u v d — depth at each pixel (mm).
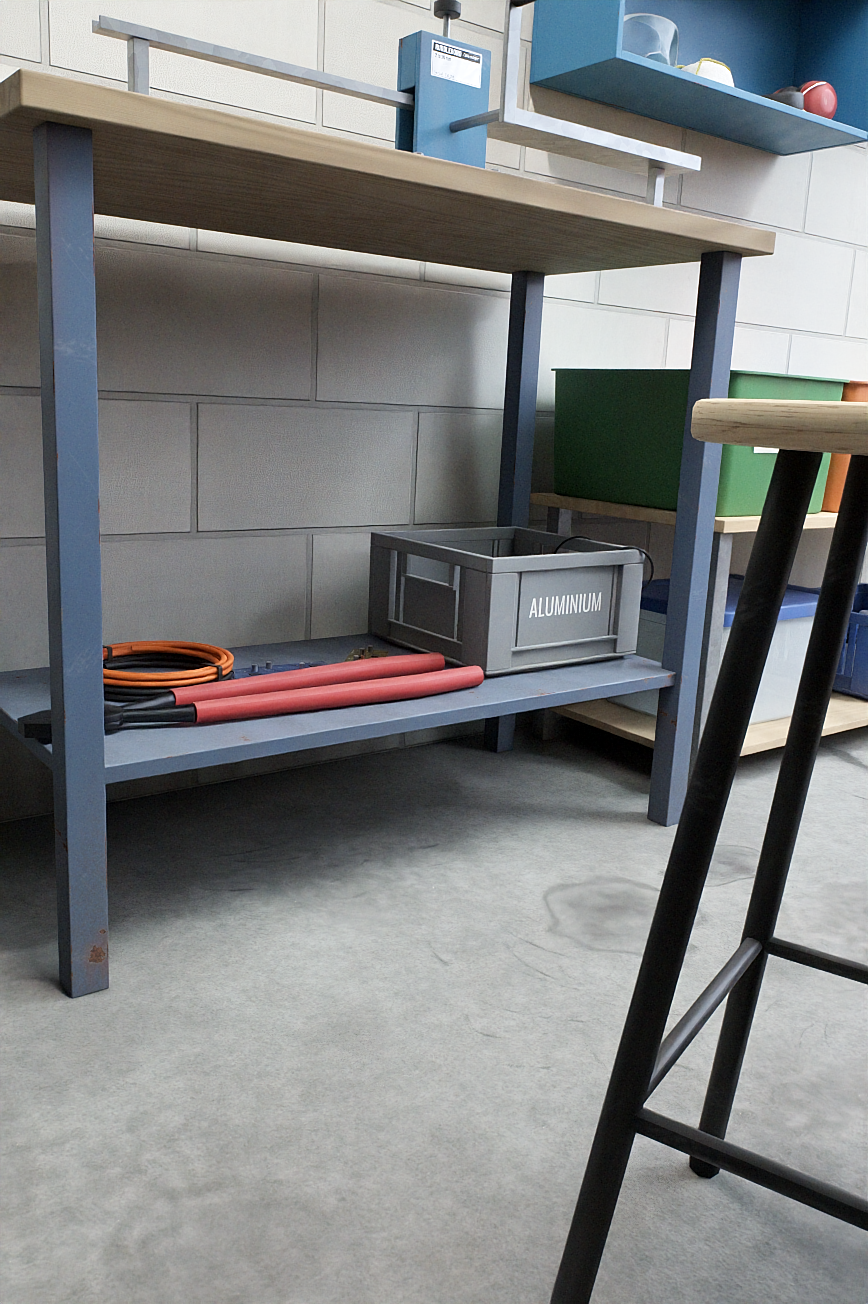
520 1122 941
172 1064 998
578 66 1708
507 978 1177
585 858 1502
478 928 1286
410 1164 882
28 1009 1074
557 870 1458
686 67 1875
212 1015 1079
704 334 1487
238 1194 840
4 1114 919
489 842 1540
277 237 1530
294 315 1635
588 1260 609
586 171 1918
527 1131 930
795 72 2162
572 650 1580
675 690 1588
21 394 1422
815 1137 940
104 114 914
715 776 557
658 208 1319
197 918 1277
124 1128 909
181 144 980
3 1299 733
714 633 1689
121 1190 838
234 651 1582
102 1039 1031
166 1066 995
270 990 1130
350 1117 936
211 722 1236
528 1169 883
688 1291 768
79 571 1011
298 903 1327
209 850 1467
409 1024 1081
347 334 1696
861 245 2440
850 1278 787
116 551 1543
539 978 1180
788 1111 974
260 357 1616
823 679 718
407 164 1098
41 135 928
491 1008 1116
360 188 1144
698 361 1499
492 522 1953
